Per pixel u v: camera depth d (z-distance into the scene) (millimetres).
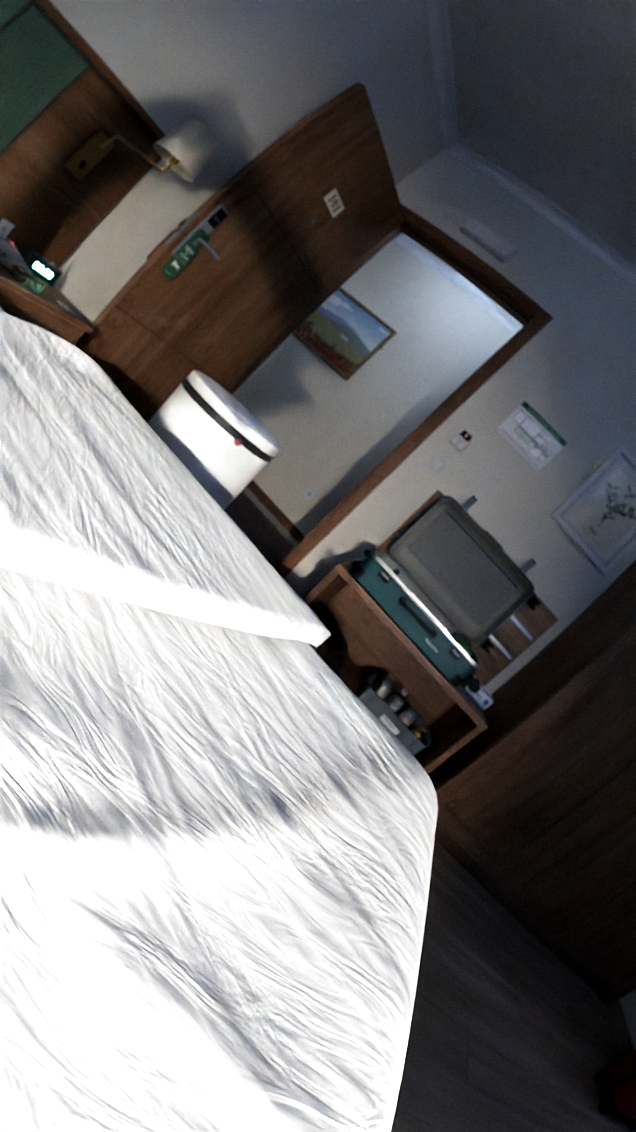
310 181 1696
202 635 455
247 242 1800
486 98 1602
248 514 3542
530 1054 1029
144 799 253
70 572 322
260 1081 147
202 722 354
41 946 142
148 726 303
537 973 1502
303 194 1741
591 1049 1221
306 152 1544
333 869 326
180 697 356
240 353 2391
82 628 321
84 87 864
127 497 459
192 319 1978
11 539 273
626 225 1726
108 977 152
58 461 392
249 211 1661
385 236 2299
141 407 2211
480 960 1341
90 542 345
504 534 2255
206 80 1112
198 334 2080
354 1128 144
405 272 3830
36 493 328
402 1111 641
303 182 1681
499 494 2252
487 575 2240
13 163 942
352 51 1271
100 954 159
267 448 1278
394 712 1957
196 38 924
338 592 2428
